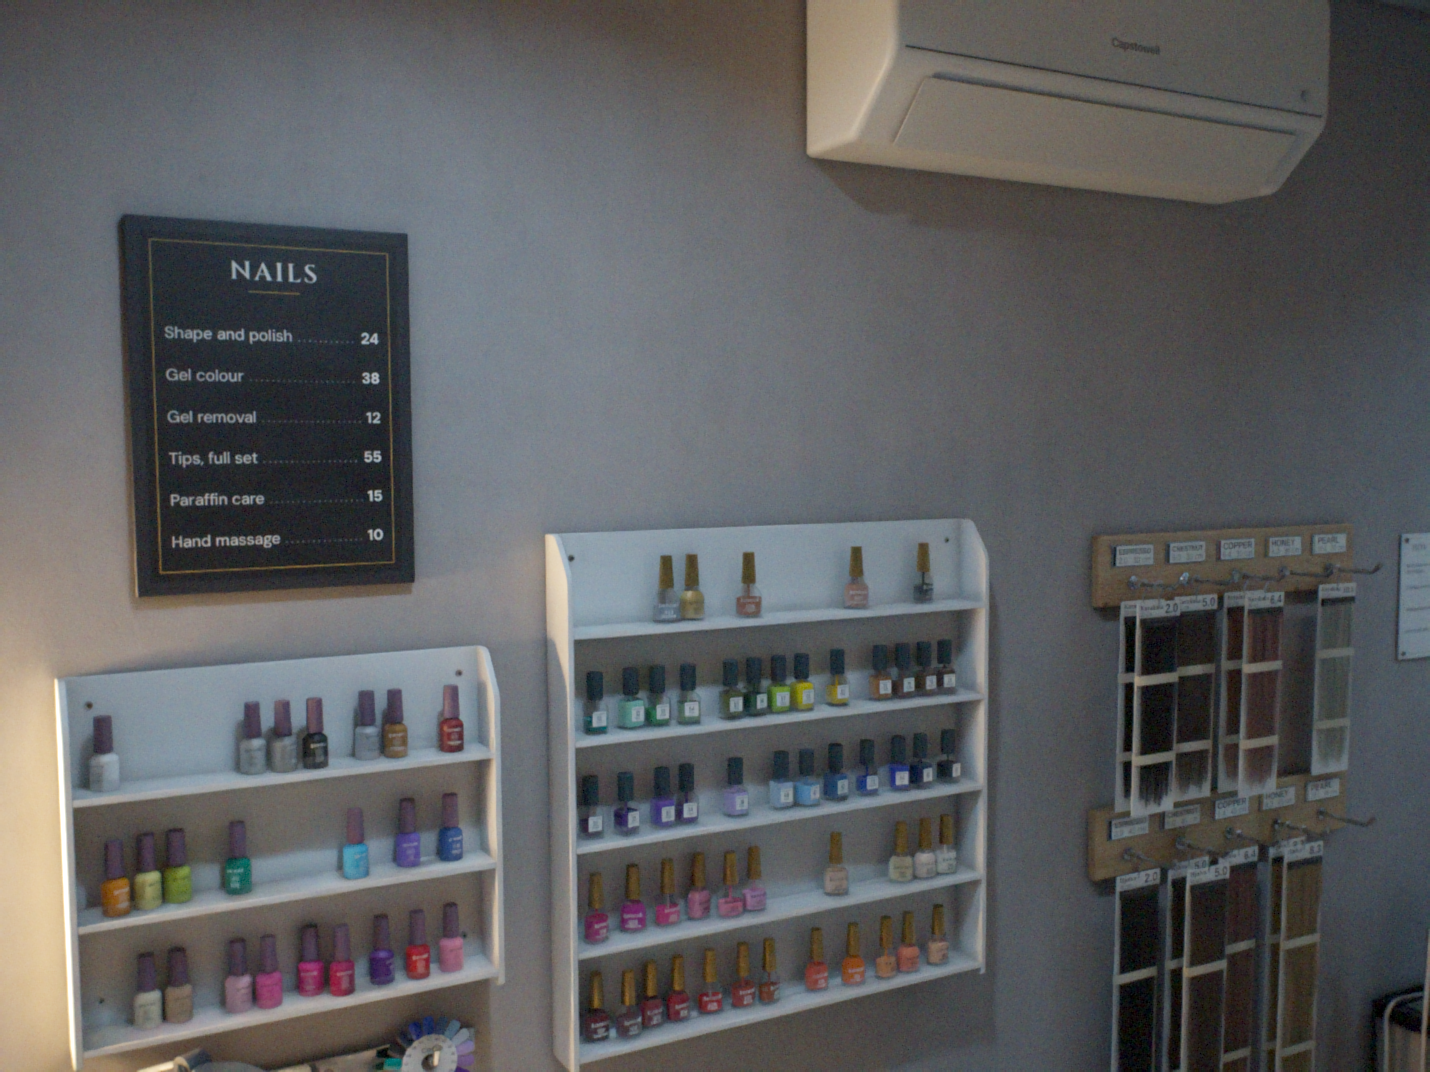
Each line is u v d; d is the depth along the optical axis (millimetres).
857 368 1874
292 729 1521
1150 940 2146
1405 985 2556
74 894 1369
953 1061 2031
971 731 1953
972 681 1947
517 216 1625
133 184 1421
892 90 1677
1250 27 1922
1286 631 2333
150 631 1455
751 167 1775
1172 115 1883
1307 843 2394
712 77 1740
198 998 1490
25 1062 1420
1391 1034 2464
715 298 1761
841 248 1849
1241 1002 2275
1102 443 2102
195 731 1472
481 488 1624
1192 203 2165
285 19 1484
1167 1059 2199
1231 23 1903
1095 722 2130
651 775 1743
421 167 1566
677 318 1736
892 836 1936
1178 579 2033
